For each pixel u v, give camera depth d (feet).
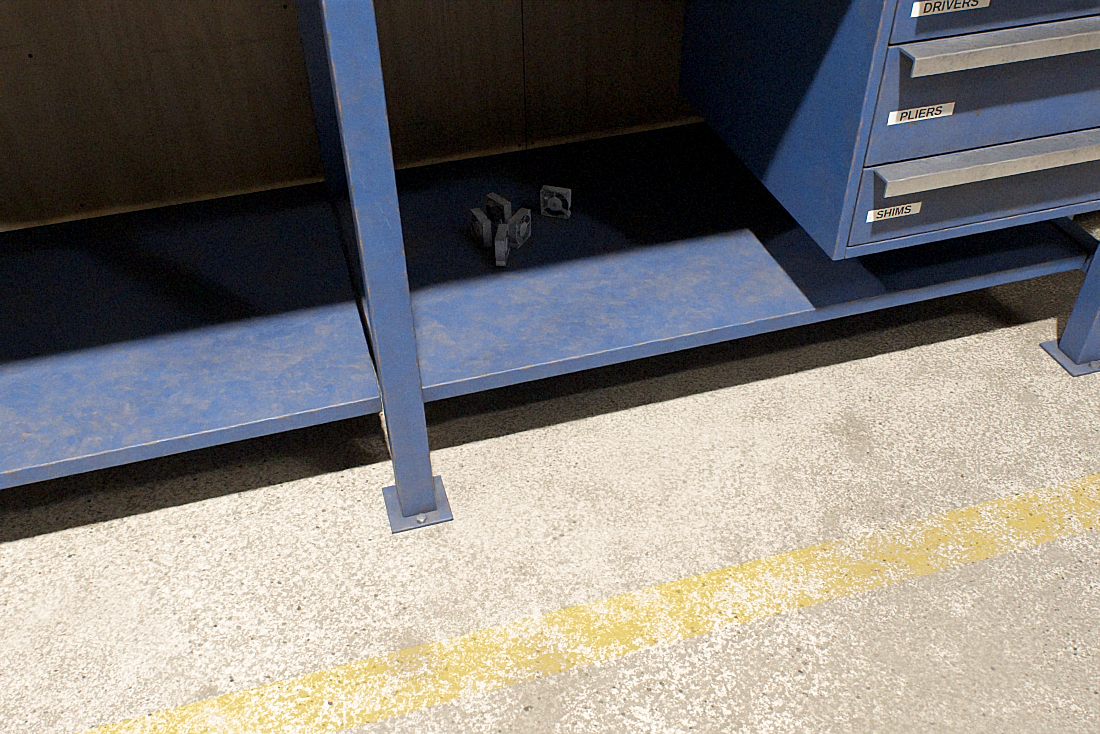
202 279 5.321
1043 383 5.518
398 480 4.676
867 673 4.178
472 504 4.925
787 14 4.571
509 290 5.196
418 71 5.998
